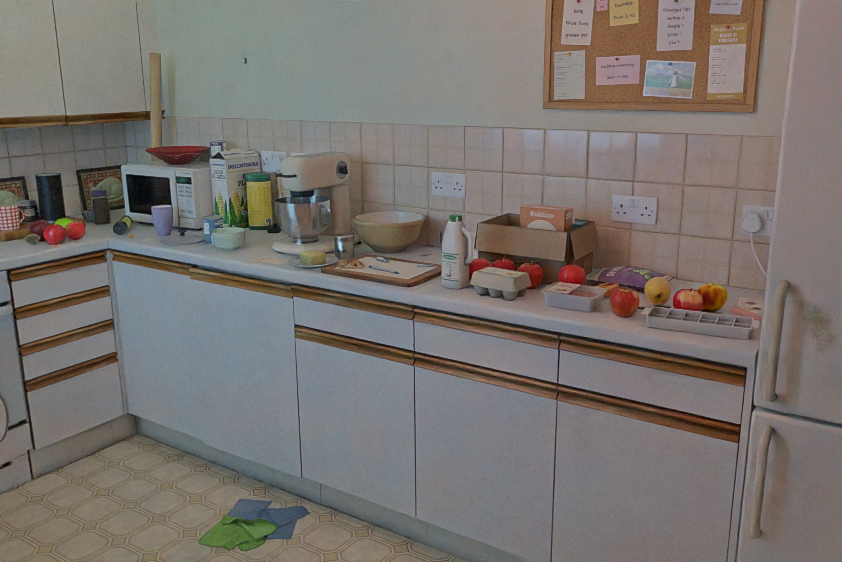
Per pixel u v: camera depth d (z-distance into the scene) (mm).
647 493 2072
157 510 2879
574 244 2368
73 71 3290
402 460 2540
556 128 2604
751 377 1855
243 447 2971
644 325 2025
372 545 2654
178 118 3637
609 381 2065
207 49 3445
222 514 2849
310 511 2864
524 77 2630
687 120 2362
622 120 2473
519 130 2673
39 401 3032
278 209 2829
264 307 2748
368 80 2993
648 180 2461
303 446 2794
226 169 3228
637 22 2373
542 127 2631
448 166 2864
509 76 2660
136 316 3198
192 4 3438
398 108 2942
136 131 3830
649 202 2464
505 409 2270
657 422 2008
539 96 2614
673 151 2398
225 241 2901
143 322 3180
